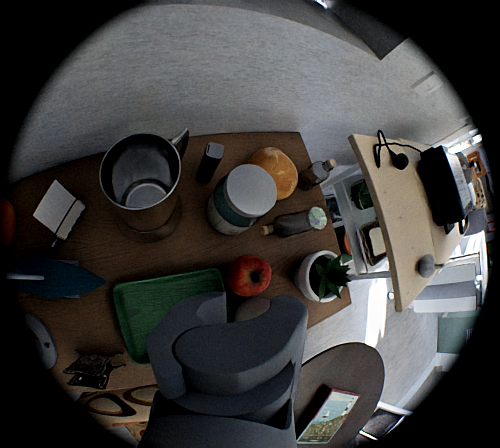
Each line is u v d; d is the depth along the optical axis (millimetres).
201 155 393
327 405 545
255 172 283
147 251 327
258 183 281
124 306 290
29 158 226
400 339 1520
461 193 407
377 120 493
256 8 160
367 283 1461
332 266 361
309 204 452
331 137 566
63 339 237
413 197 468
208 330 102
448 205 434
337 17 260
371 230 797
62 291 223
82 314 264
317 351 1211
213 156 299
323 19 219
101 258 297
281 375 82
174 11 132
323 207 464
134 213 208
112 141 317
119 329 283
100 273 292
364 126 523
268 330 102
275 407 67
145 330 295
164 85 244
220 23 166
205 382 69
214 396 68
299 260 416
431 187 480
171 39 170
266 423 65
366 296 1436
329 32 203
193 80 254
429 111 442
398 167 449
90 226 300
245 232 391
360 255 823
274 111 388
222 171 400
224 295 180
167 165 259
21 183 250
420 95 344
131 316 292
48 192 219
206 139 403
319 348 1220
